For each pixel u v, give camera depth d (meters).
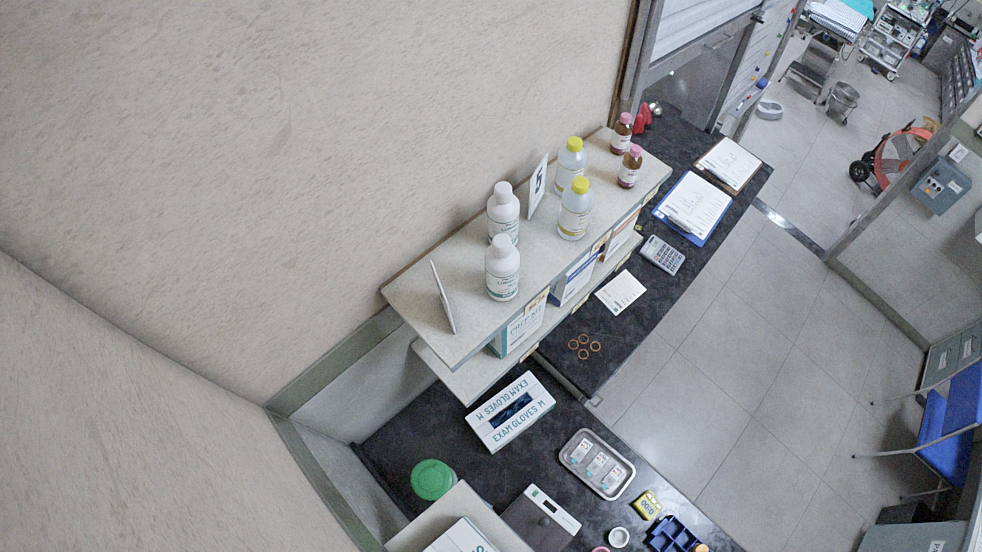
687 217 1.459
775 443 1.855
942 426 1.250
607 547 0.981
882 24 3.697
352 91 0.438
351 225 0.585
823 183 2.878
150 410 0.329
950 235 1.579
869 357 2.064
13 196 0.213
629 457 1.116
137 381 0.339
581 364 1.184
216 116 0.333
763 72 1.962
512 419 1.123
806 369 2.062
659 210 1.478
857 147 3.174
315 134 0.440
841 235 2.333
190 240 0.392
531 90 0.680
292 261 0.539
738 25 1.111
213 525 0.294
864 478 1.680
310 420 0.843
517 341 0.928
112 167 0.277
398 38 0.431
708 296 2.346
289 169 0.443
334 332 0.721
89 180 0.265
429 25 0.447
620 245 1.089
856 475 1.696
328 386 0.811
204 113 0.322
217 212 0.401
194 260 0.411
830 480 1.706
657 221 1.454
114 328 0.353
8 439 0.146
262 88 0.353
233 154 0.374
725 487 1.763
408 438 1.161
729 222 1.453
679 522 0.981
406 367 1.038
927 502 1.534
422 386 1.212
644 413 2.001
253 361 0.597
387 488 1.020
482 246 0.774
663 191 1.532
